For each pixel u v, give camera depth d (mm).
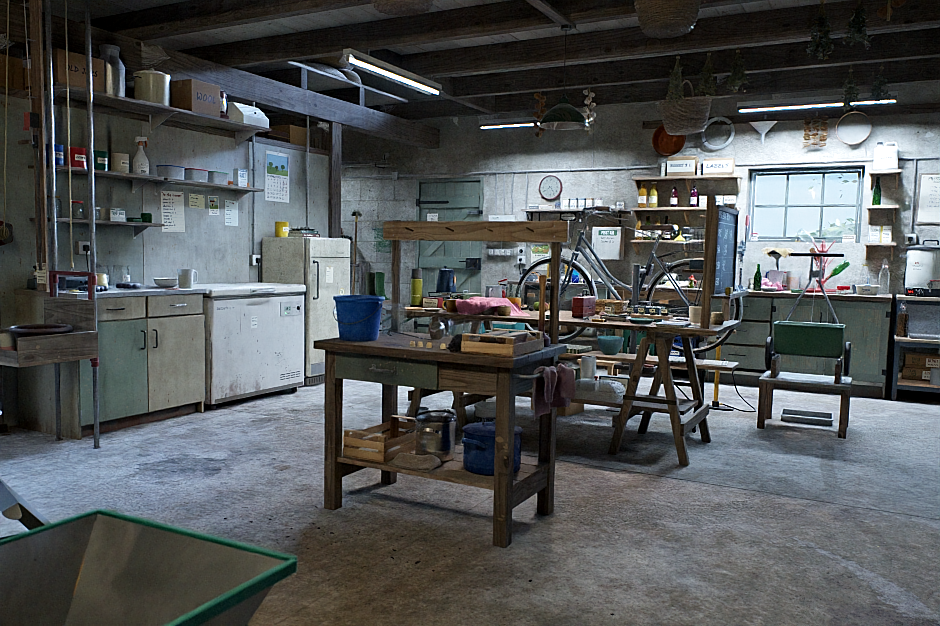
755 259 7408
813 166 7141
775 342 5267
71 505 3391
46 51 4317
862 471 4200
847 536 3207
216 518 3266
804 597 2620
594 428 5108
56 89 4673
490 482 3065
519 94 7708
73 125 5001
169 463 4078
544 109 6779
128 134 5365
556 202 8171
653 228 5747
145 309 4879
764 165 7313
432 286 9168
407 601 2529
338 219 7414
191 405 5320
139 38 5304
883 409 5967
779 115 7196
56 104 4889
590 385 4998
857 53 5517
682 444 4246
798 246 7220
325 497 3409
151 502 3453
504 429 2965
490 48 5928
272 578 1177
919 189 6718
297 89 6781
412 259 9249
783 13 4939
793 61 5718
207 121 5756
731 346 6951
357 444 3368
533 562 2870
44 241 4516
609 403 4637
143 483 3726
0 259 4639
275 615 2414
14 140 4670
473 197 8804
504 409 2959
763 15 4996
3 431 4664
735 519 3387
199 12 4989
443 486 3777
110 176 5171
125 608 1295
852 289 6747
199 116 5543
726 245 4385
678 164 7464
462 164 8842
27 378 4721
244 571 1252
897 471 4215
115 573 1343
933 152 6661
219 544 1301
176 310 5072
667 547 3045
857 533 3245
